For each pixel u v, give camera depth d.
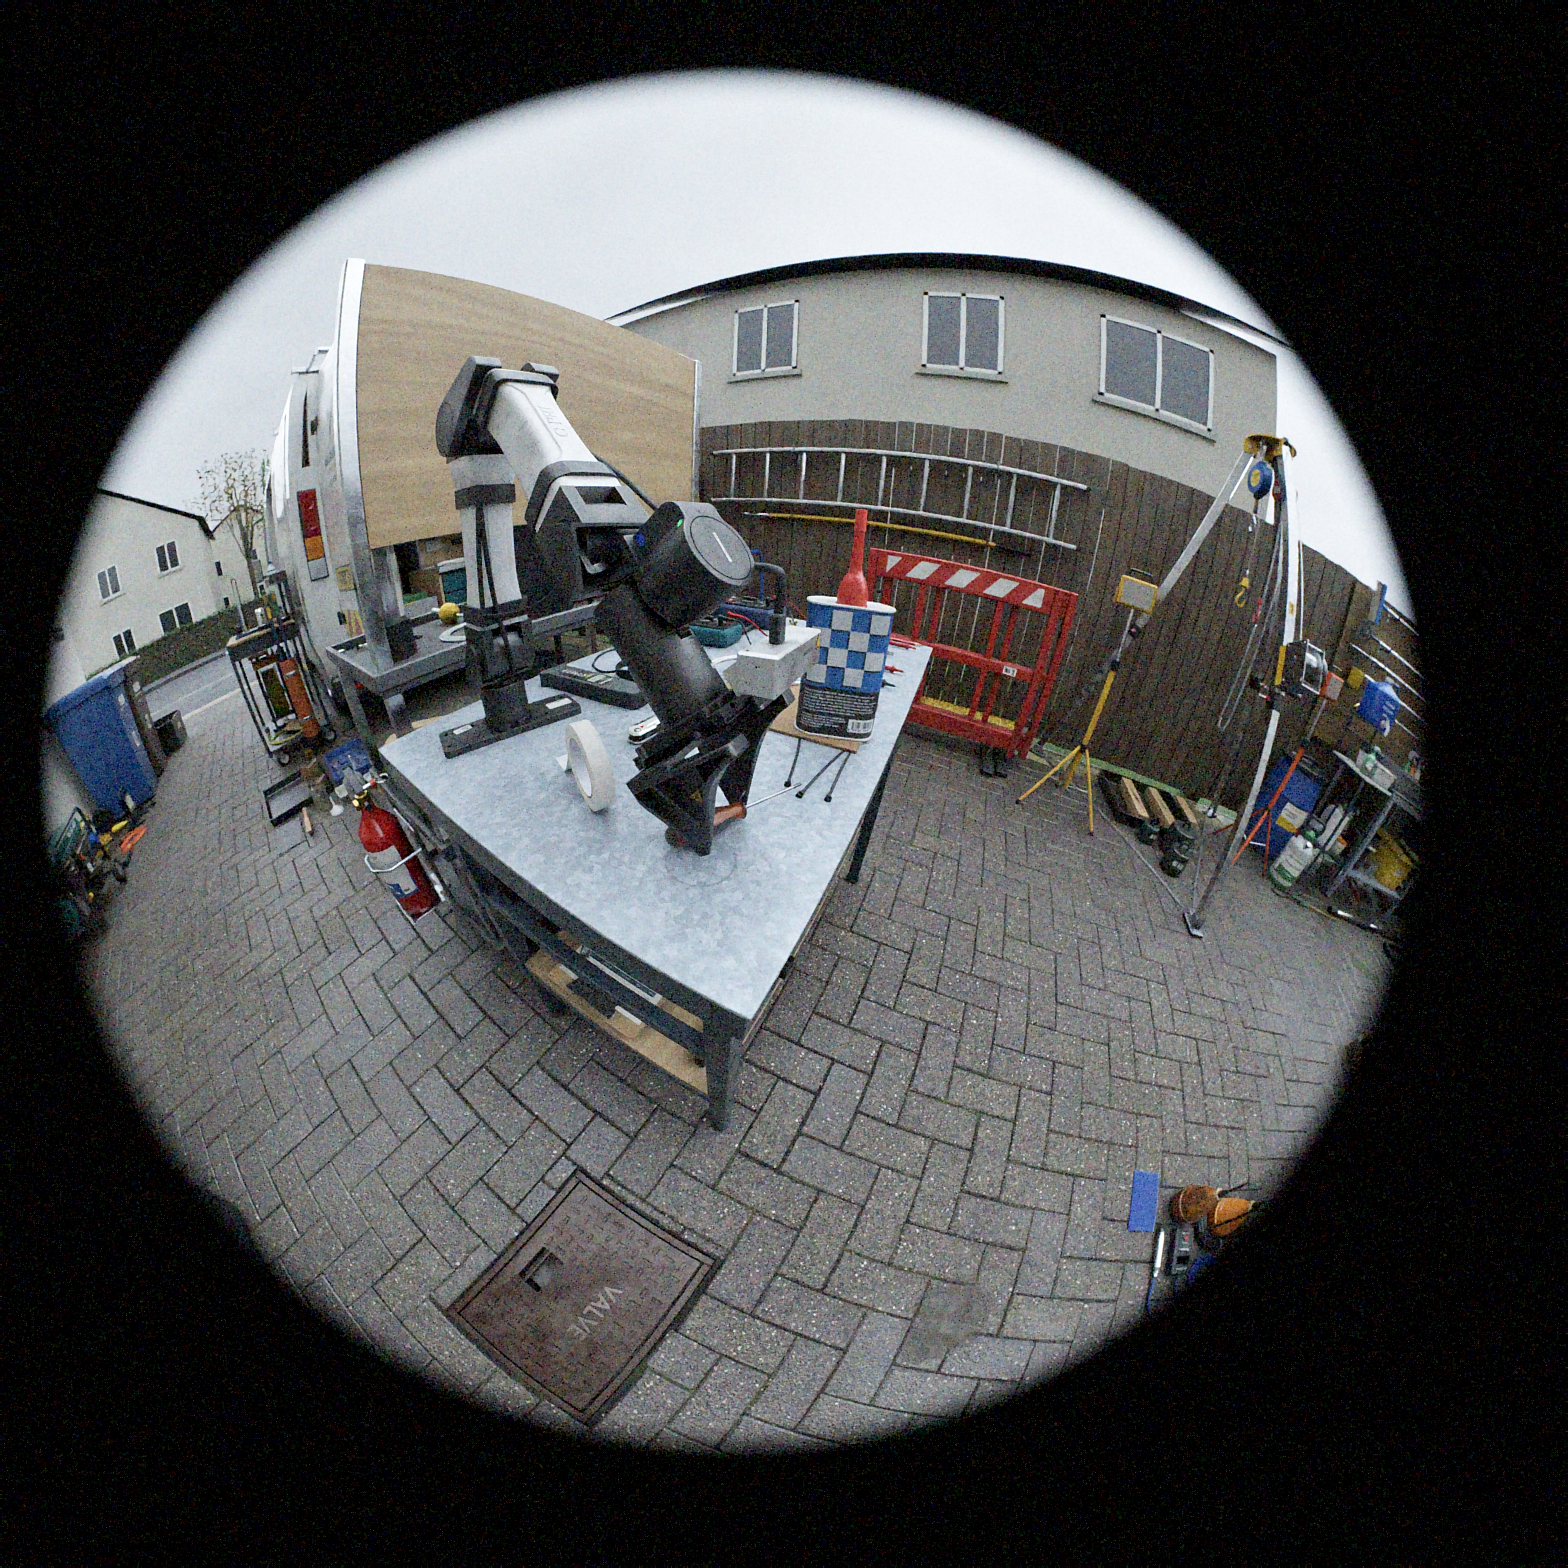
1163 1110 0.522
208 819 1.237
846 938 1.154
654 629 0.271
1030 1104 0.662
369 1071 0.640
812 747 0.499
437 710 2.419
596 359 0.581
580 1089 0.742
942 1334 0.261
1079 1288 0.246
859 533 0.397
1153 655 1.627
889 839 1.537
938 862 1.425
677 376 0.771
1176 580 1.201
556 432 0.254
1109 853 1.419
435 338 0.332
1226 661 1.351
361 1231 0.314
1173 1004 0.774
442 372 0.374
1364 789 0.803
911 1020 0.913
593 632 1.441
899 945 1.123
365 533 0.398
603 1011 0.646
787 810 0.394
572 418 0.611
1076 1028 0.809
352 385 0.277
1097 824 1.595
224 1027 0.535
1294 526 0.550
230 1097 0.391
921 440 1.805
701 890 0.307
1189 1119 0.464
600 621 0.281
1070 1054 0.747
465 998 0.889
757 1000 0.231
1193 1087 0.532
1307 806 0.989
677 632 0.290
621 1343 0.278
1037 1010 0.882
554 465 0.243
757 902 0.299
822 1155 0.639
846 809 0.398
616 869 0.320
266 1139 0.367
